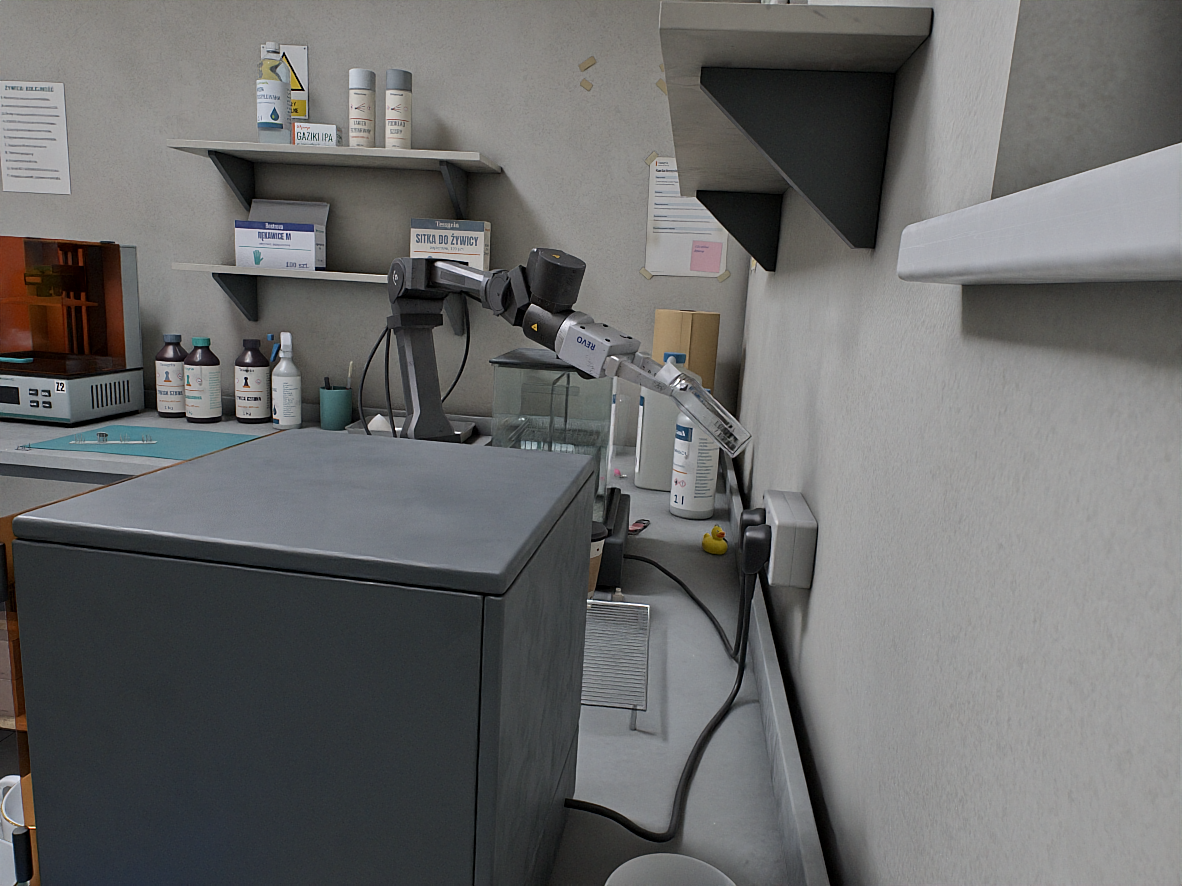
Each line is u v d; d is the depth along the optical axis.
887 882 0.475
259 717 0.394
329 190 2.196
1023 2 0.380
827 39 0.550
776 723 0.729
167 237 2.277
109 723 0.408
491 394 2.249
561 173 2.114
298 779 0.397
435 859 0.393
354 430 2.046
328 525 0.411
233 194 2.230
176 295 2.306
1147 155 0.199
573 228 2.136
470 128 2.120
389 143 2.020
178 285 2.300
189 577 0.385
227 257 2.267
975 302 0.407
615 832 0.645
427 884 0.396
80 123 2.245
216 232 2.257
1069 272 0.241
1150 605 0.239
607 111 2.071
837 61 0.600
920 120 0.540
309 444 0.596
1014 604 0.332
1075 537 0.287
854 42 0.553
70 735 0.414
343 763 0.391
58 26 2.201
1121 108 0.383
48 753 0.418
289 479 0.495
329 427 2.176
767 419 1.355
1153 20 0.375
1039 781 0.298
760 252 1.421
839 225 0.645
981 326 0.396
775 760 0.712
